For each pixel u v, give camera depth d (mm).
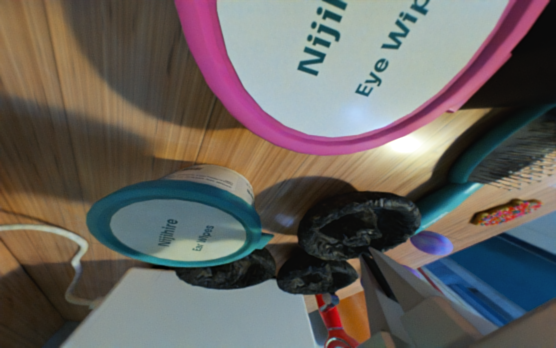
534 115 93
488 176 115
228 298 179
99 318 131
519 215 172
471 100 78
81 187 119
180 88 83
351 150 53
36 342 269
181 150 105
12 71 74
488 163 113
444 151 120
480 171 117
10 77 76
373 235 121
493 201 164
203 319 154
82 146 99
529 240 969
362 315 555
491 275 1378
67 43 70
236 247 89
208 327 150
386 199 98
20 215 132
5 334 204
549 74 54
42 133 93
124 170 112
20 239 152
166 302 157
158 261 91
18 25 65
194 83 82
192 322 149
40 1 62
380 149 115
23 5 62
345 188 138
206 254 92
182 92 84
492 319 2541
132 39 70
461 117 104
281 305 192
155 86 82
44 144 97
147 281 168
